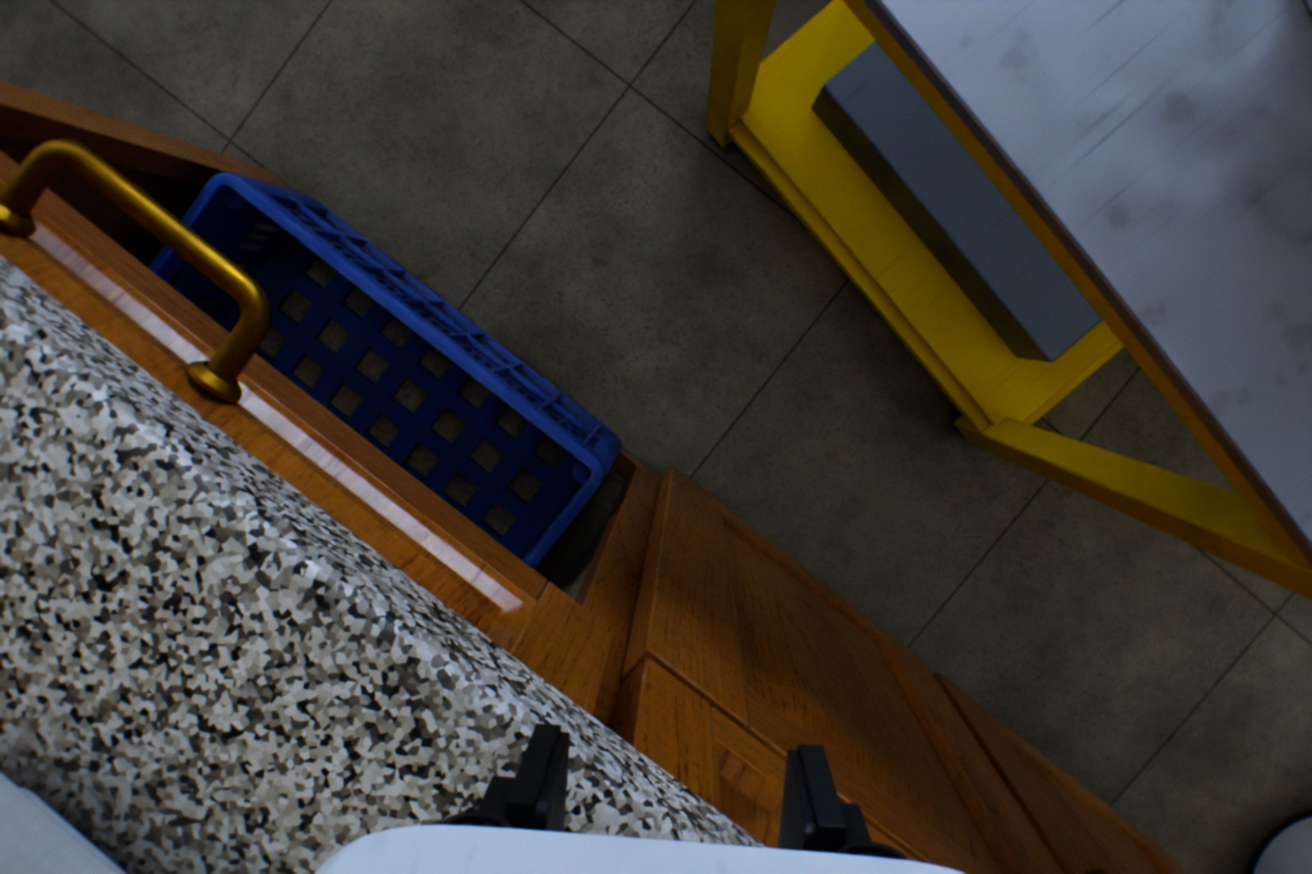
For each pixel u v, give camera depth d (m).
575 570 0.956
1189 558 1.172
